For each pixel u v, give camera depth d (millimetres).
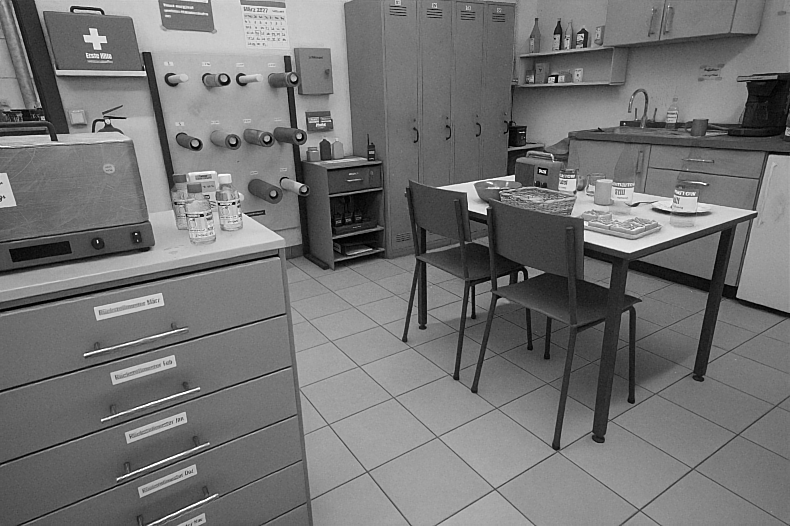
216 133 3142
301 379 2199
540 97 4361
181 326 977
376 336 2562
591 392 2055
